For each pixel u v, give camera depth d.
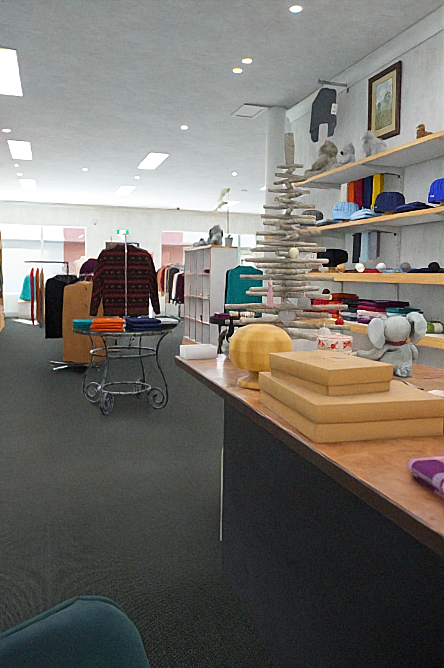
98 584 2.083
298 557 1.517
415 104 3.984
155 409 4.777
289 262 1.830
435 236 3.801
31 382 5.848
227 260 7.559
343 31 3.967
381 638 1.139
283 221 1.827
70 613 0.935
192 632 1.813
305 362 1.160
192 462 3.449
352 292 4.851
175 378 6.207
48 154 8.299
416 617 1.028
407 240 4.097
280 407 1.208
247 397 1.397
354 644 1.241
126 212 14.823
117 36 4.115
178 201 13.438
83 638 0.927
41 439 3.869
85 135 7.109
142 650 1.009
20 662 0.853
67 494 2.920
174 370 6.719
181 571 2.183
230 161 8.588
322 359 1.206
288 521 1.578
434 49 3.780
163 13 3.739
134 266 4.881
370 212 4.023
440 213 3.276
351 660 1.255
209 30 3.988
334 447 1.000
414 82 3.990
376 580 1.153
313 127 4.958
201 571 2.186
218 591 2.050
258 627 1.823
